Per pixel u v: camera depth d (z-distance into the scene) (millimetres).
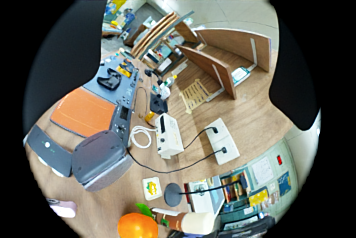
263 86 238
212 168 297
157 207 188
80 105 177
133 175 218
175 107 628
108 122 244
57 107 101
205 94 479
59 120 100
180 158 428
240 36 230
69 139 117
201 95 497
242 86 326
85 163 82
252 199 814
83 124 167
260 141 201
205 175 302
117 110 273
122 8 1336
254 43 181
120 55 551
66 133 115
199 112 465
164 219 113
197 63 573
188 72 698
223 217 1081
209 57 285
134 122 351
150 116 389
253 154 205
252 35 155
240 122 290
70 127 127
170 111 650
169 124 412
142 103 466
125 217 85
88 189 63
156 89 680
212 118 396
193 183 395
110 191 135
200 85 535
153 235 58
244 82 322
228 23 901
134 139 300
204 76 543
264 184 886
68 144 110
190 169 362
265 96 225
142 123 385
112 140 144
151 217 120
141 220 87
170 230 131
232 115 327
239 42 275
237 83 318
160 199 219
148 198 193
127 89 418
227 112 350
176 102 644
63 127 108
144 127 382
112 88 311
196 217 91
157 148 364
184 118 526
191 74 656
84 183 59
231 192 1459
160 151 343
